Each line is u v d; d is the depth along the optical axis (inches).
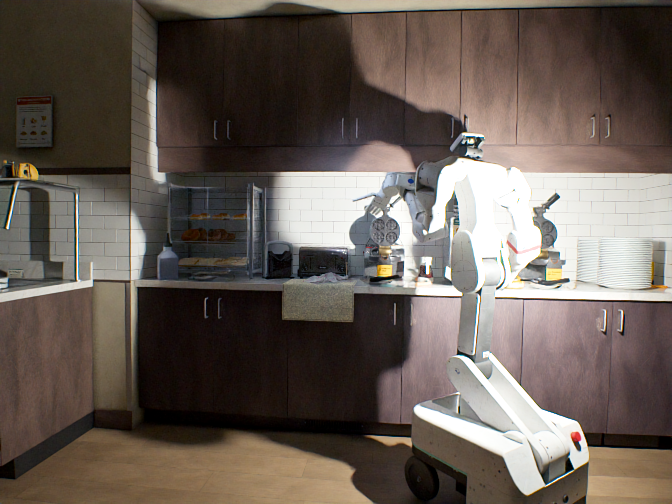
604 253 98.17
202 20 107.11
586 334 91.86
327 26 103.31
